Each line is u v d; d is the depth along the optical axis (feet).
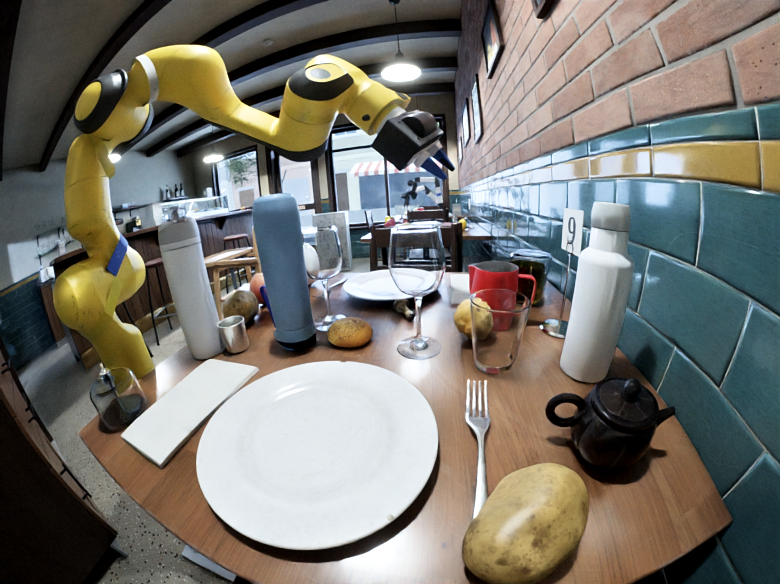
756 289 0.257
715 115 0.271
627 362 1.001
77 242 7.253
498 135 3.750
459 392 1.019
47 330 5.244
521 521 0.356
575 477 0.410
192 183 15.419
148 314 6.991
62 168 5.133
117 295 1.084
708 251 0.505
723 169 0.334
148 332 7.178
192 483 0.583
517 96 2.508
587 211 1.476
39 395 2.600
